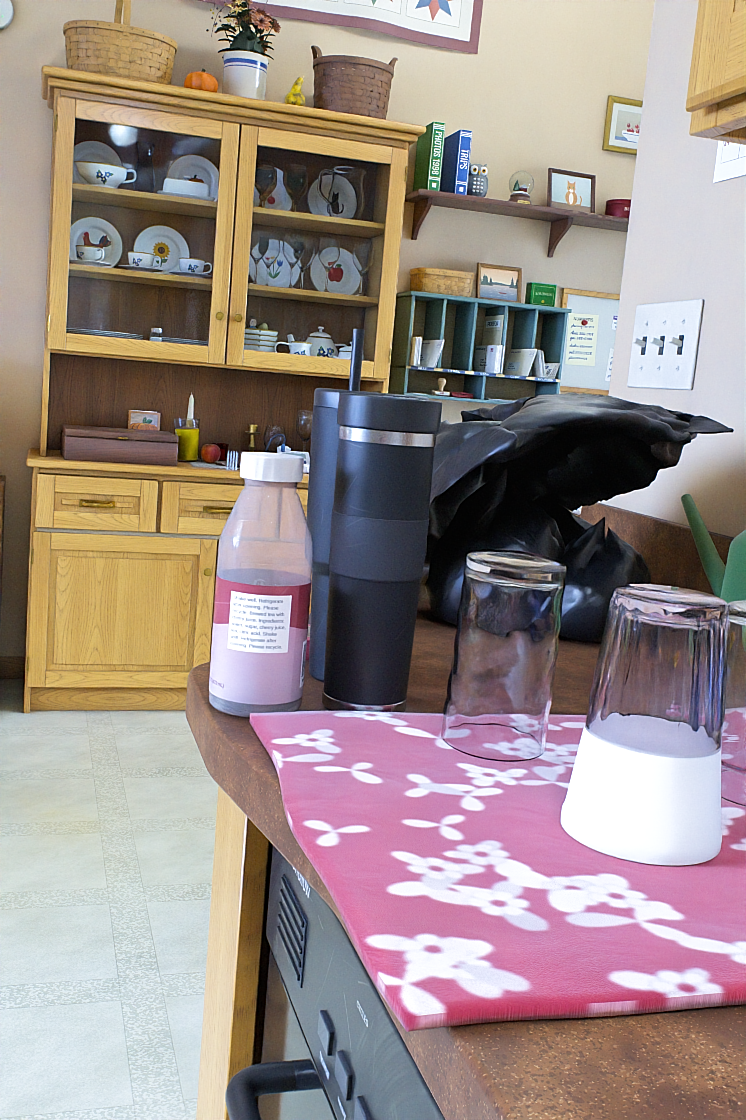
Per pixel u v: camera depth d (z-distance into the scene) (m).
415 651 1.030
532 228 4.274
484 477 1.180
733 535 1.317
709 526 1.364
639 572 1.147
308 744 0.717
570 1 4.161
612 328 4.430
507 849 0.585
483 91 4.128
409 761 0.710
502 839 0.598
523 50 4.144
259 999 0.955
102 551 3.608
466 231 4.204
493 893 0.531
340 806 0.614
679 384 1.431
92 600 3.620
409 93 4.054
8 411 3.861
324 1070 0.642
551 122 4.222
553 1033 0.425
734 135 0.881
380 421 0.763
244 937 0.821
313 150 3.652
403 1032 0.475
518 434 1.010
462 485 1.226
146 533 3.649
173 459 3.652
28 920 2.304
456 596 1.123
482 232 4.222
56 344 3.535
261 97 3.694
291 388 4.102
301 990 0.702
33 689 3.664
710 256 1.384
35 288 3.815
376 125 3.667
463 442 1.048
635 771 0.582
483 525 1.139
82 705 3.719
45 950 2.193
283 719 0.765
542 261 4.309
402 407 0.762
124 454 3.600
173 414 3.999
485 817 0.627
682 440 1.084
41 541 3.541
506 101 4.159
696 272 1.412
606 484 1.227
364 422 0.767
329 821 0.593
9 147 3.716
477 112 4.136
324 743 0.722
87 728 3.546
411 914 0.496
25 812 2.850
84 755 3.300
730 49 0.799
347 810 0.610
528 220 4.264
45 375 3.561
